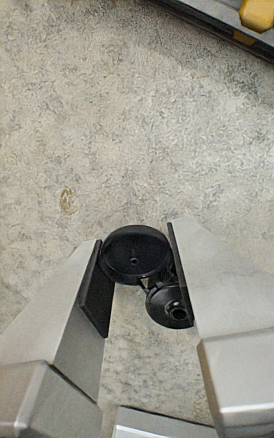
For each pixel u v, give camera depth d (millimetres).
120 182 85
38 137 82
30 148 84
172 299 82
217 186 80
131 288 104
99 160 83
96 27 66
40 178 89
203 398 130
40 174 88
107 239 67
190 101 71
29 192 92
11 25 69
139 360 124
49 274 108
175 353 118
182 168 79
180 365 121
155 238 68
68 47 69
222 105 70
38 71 73
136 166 82
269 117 69
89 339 60
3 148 86
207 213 85
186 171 80
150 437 130
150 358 122
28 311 59
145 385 133
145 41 66
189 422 140
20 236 102
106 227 93
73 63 71
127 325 114
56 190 90
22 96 77
